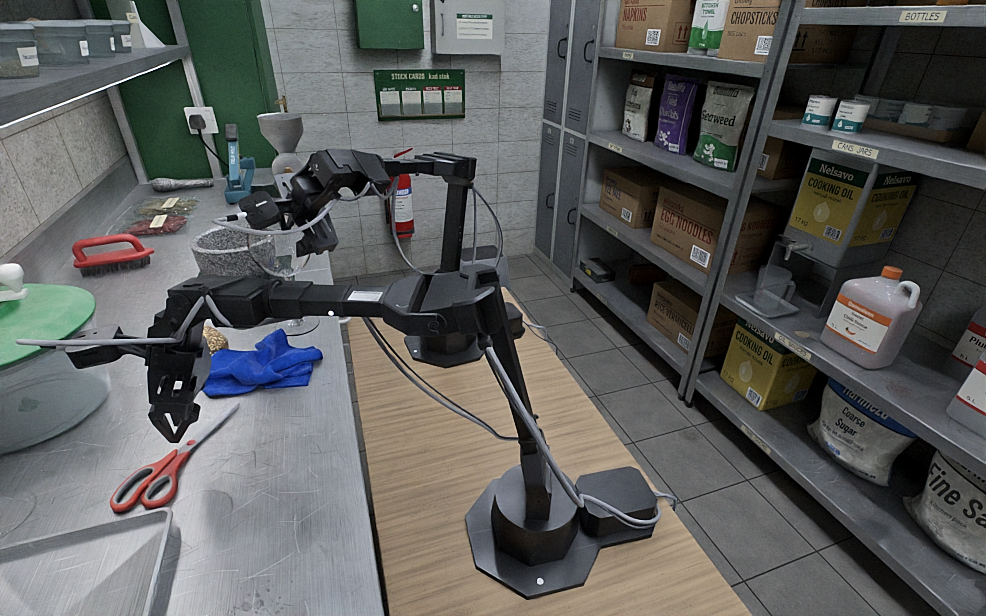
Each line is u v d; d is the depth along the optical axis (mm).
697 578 709
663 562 729
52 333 683
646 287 2810
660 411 2143
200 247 1094
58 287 780
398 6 2443
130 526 601
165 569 565
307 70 2561
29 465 689
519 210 3380
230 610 528
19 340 532
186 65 1697
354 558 582
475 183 3177
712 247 1996
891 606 1439
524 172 3257
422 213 3152
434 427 959
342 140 2781
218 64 1792
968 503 1331
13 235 1085
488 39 2676
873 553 1584
